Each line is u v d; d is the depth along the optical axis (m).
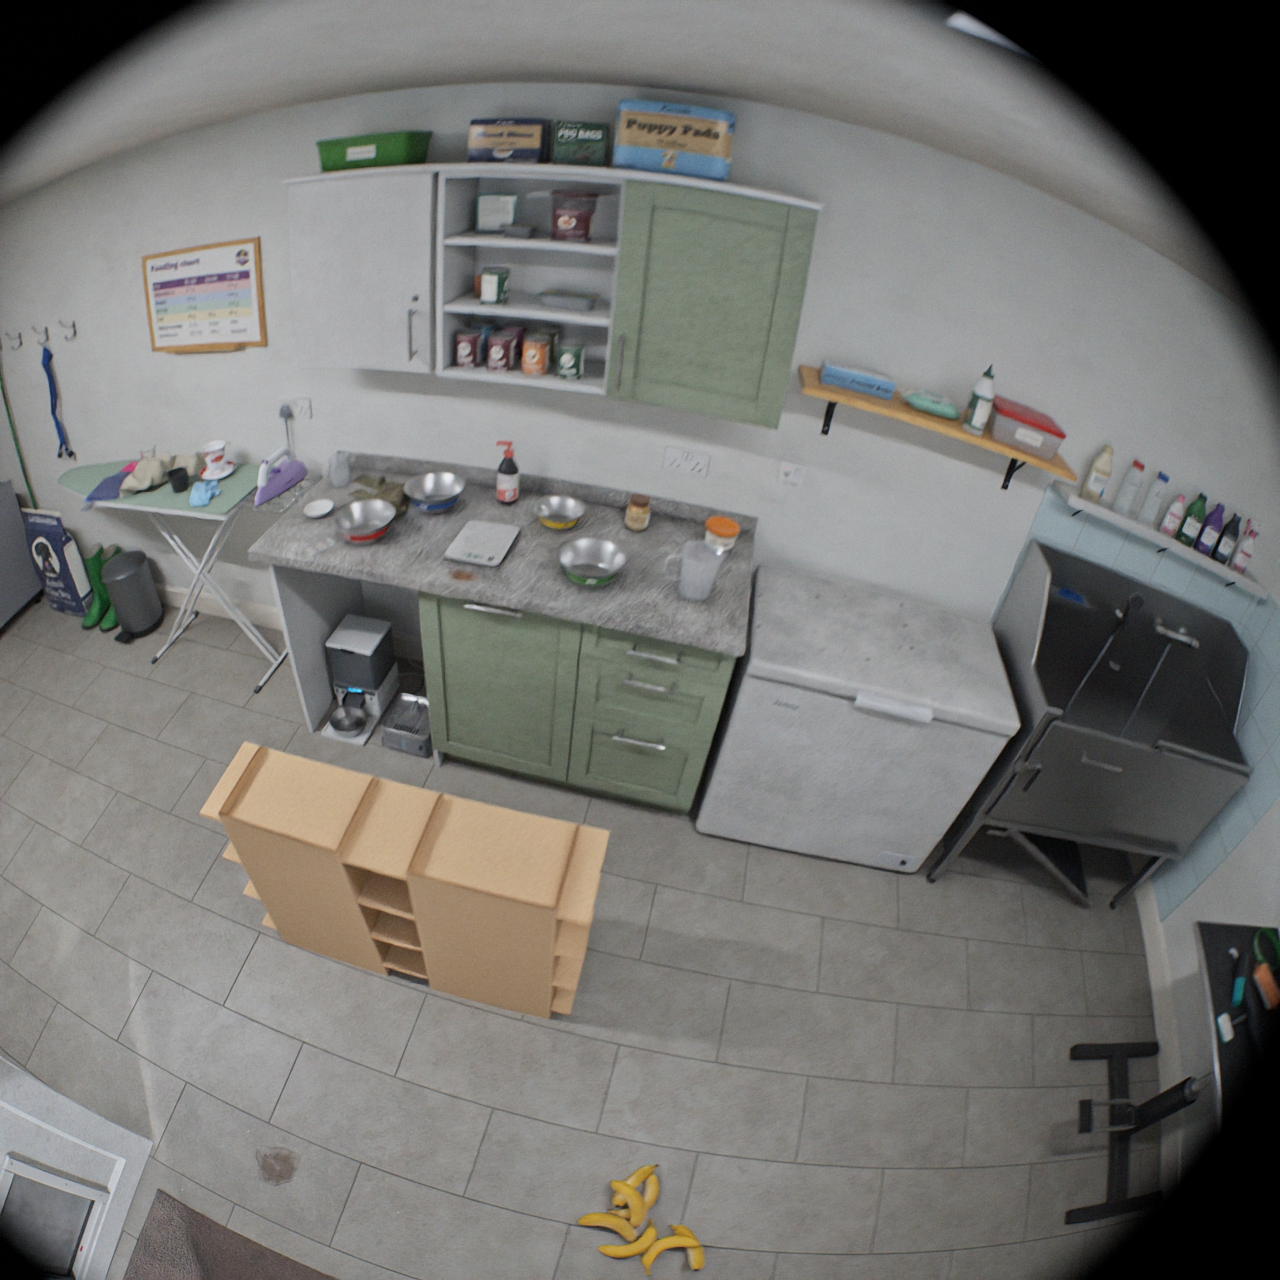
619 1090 1.830
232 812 1.639
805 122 1.354
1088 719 2.316
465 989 1.961
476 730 2.456
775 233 1.408
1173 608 1.876
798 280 1.471
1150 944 2.064
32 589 3.162
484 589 1.976
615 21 0.647
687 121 1.296
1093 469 1.679
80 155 1.285
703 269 1.525
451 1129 1.707
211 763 2.591
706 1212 1.544
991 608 2.222
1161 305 1.285
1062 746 1.750
